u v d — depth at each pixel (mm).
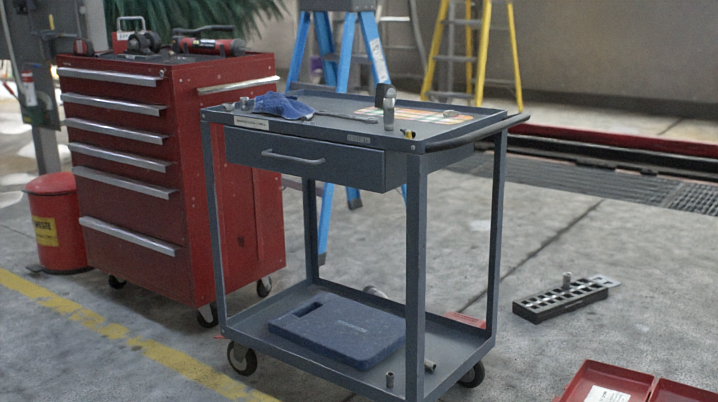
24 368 2222
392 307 2241
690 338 2342
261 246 2542
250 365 2109
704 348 2277
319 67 8047
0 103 7454
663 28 6142
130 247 2496
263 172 2485
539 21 6820
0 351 2329
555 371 2157
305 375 2156
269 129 1738
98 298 2716
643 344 2308
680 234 3301
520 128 5367
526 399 2014
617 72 6489
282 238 2637
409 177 1507
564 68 6791
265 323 2163
